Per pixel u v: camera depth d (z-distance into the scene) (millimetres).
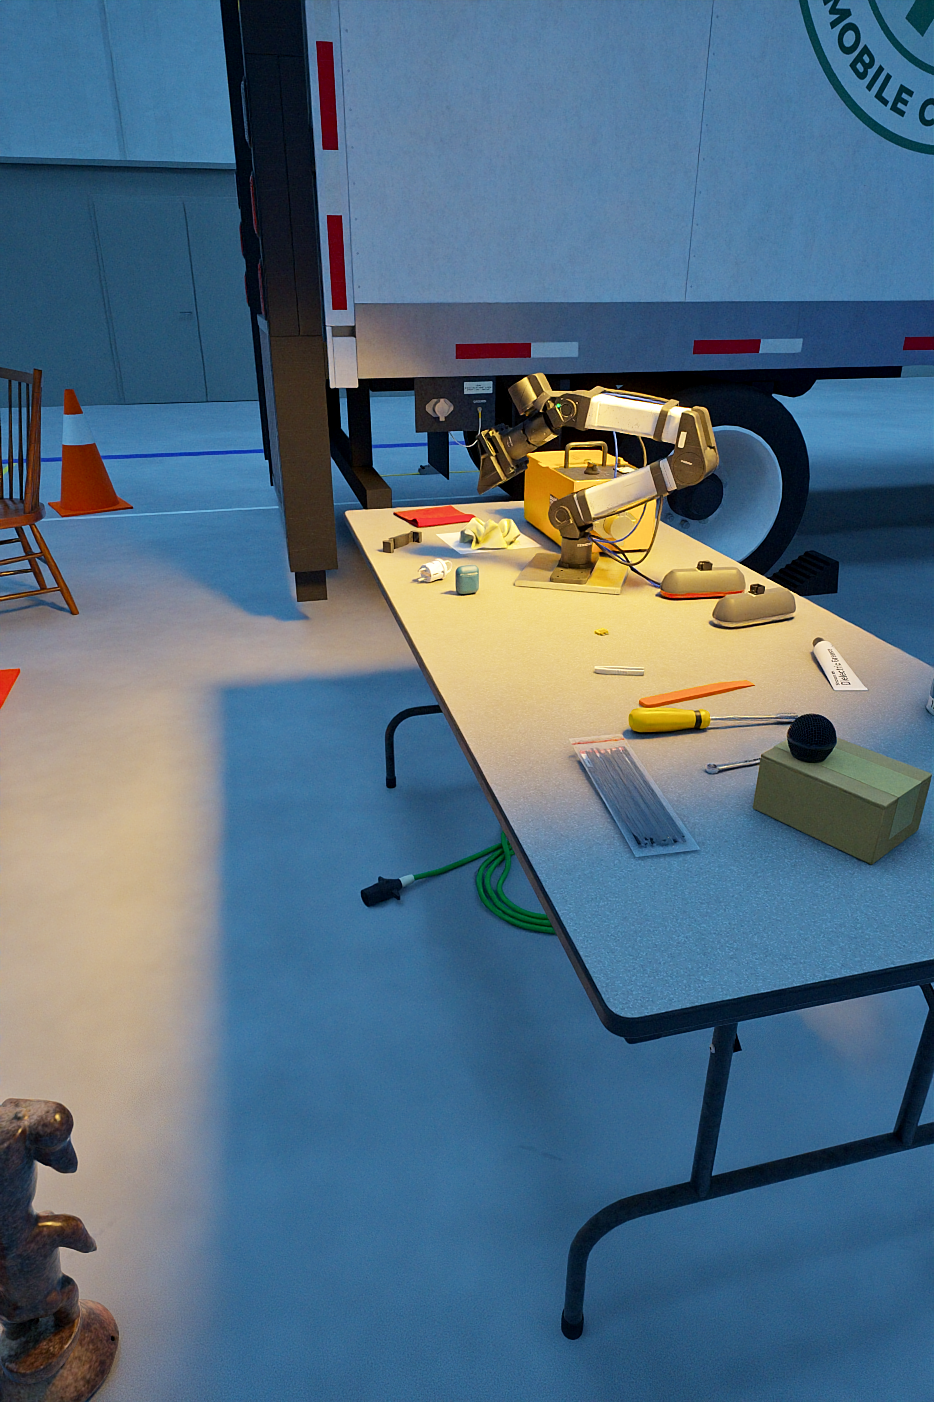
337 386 3069
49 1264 1041
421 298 3021
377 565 1849
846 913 821
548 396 1641
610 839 931
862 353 3494
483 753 1103
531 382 1656
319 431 3121
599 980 742
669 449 3487
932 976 769
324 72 2687
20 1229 1002
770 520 3724
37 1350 1072
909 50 3072
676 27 2870
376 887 1994
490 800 1021
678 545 1990
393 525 2160
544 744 1124
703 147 3041
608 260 3118
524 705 1229
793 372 4236
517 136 2889
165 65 10362
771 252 3246
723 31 2908
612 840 929
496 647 1427
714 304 3270
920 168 3252
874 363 3524
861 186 3226
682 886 858
